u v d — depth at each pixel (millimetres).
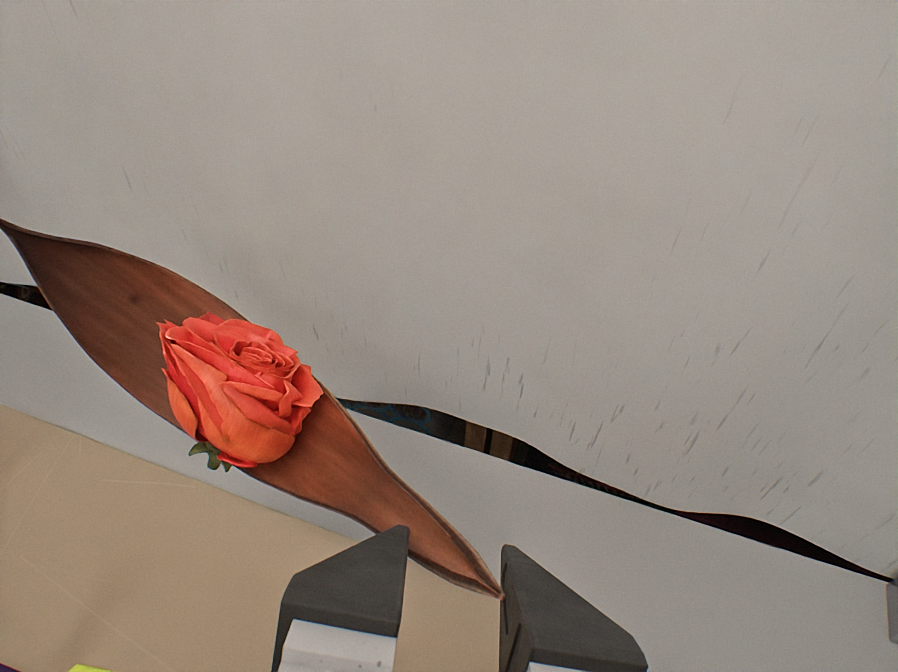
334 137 295
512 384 401
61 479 413
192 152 324
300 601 136
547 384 383
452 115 275
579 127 255
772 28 197
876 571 386
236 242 365
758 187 236
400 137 291
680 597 377
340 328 401
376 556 168
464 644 355
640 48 222
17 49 330
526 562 186
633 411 358
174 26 271
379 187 314
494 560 389
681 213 257
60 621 357
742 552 395
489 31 241
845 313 265
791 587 381
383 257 351
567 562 389
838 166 220
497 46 244
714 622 368
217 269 394
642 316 305
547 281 324
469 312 366
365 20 251
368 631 137
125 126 346
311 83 276
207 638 354
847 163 218
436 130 283
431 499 414
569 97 248
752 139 224
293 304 394
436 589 374
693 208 253
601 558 391
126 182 388
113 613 361
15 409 449
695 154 237
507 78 252
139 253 440
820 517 380
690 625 367
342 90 276
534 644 139
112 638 352
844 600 377
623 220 274
